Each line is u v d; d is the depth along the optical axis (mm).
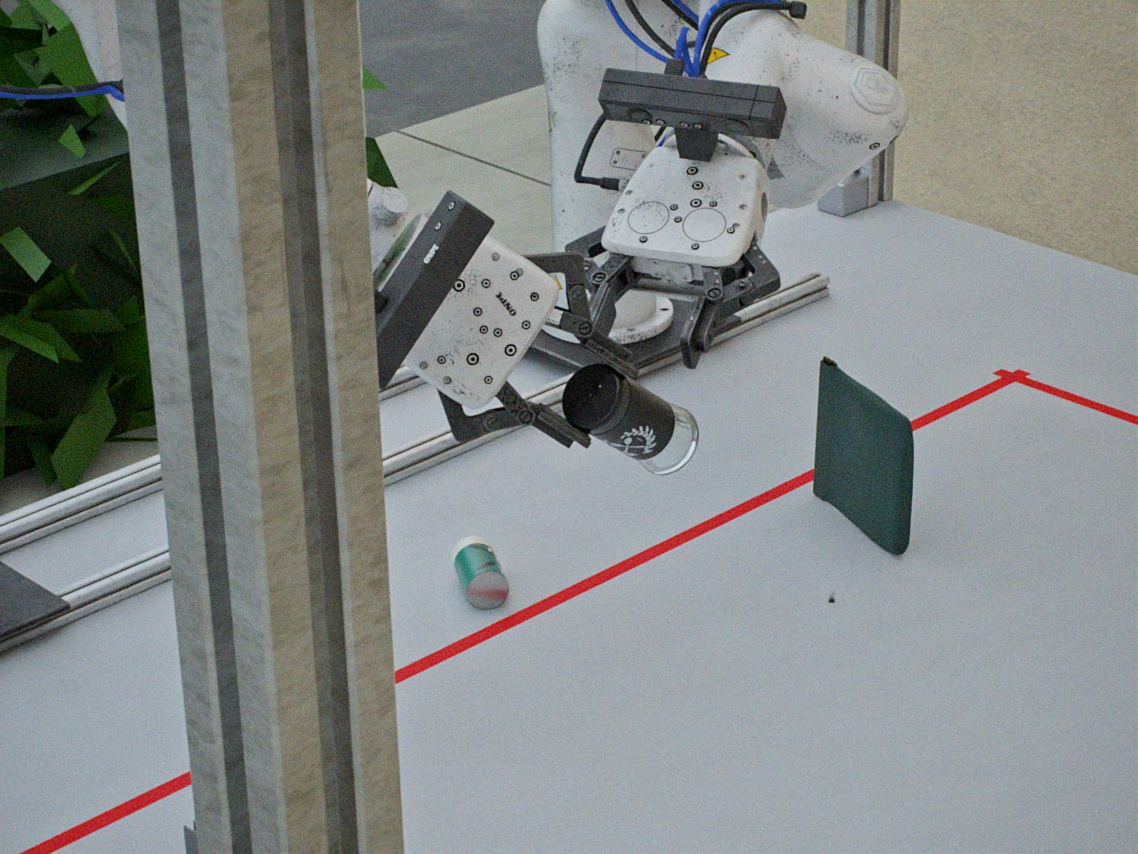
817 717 1827
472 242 1569
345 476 627
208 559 638
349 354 616
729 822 1713
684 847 1689
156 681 1887
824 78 1856
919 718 1823
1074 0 2973
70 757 1799
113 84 1666
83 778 1775
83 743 1815
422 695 1863
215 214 583
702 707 1842
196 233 604
